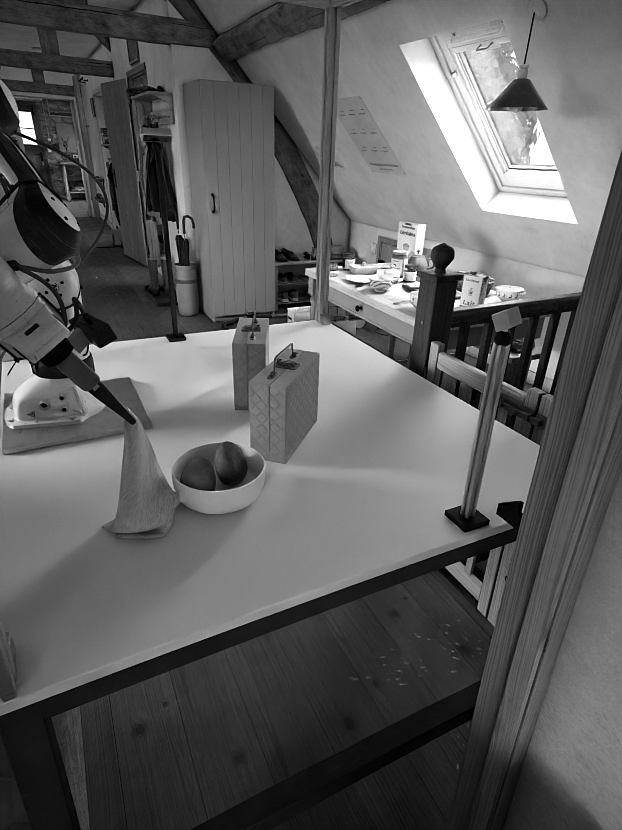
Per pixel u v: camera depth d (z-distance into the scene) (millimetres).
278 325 2086
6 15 3727
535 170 3114
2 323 704
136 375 1587
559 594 596
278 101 4442
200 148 4210
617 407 489
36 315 723
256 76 4377
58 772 764
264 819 1068
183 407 1404
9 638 701
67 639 743
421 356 1814
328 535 955
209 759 1381
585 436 519
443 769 1379
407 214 4328
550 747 699
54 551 899
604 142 2305
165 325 4643
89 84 8768
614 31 1901
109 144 6830
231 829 1051
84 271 6424
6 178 760
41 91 9721
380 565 891
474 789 824
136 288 5782
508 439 1303
